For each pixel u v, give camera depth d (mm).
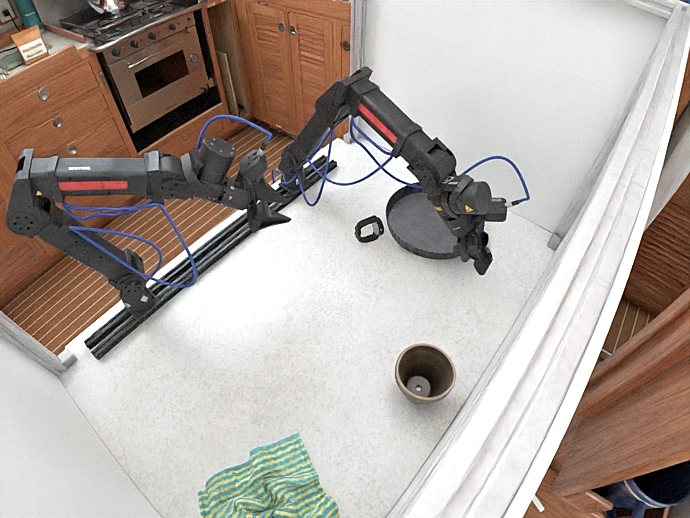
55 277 1816
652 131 273
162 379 798
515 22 765
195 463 698
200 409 762
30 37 1307
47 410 572
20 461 365
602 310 178
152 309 877
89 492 465
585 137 826
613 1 616
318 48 1796
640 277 1579
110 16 1672
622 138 264
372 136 1275
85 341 825
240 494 662
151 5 1778
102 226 2026
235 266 980
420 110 1085
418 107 1083
